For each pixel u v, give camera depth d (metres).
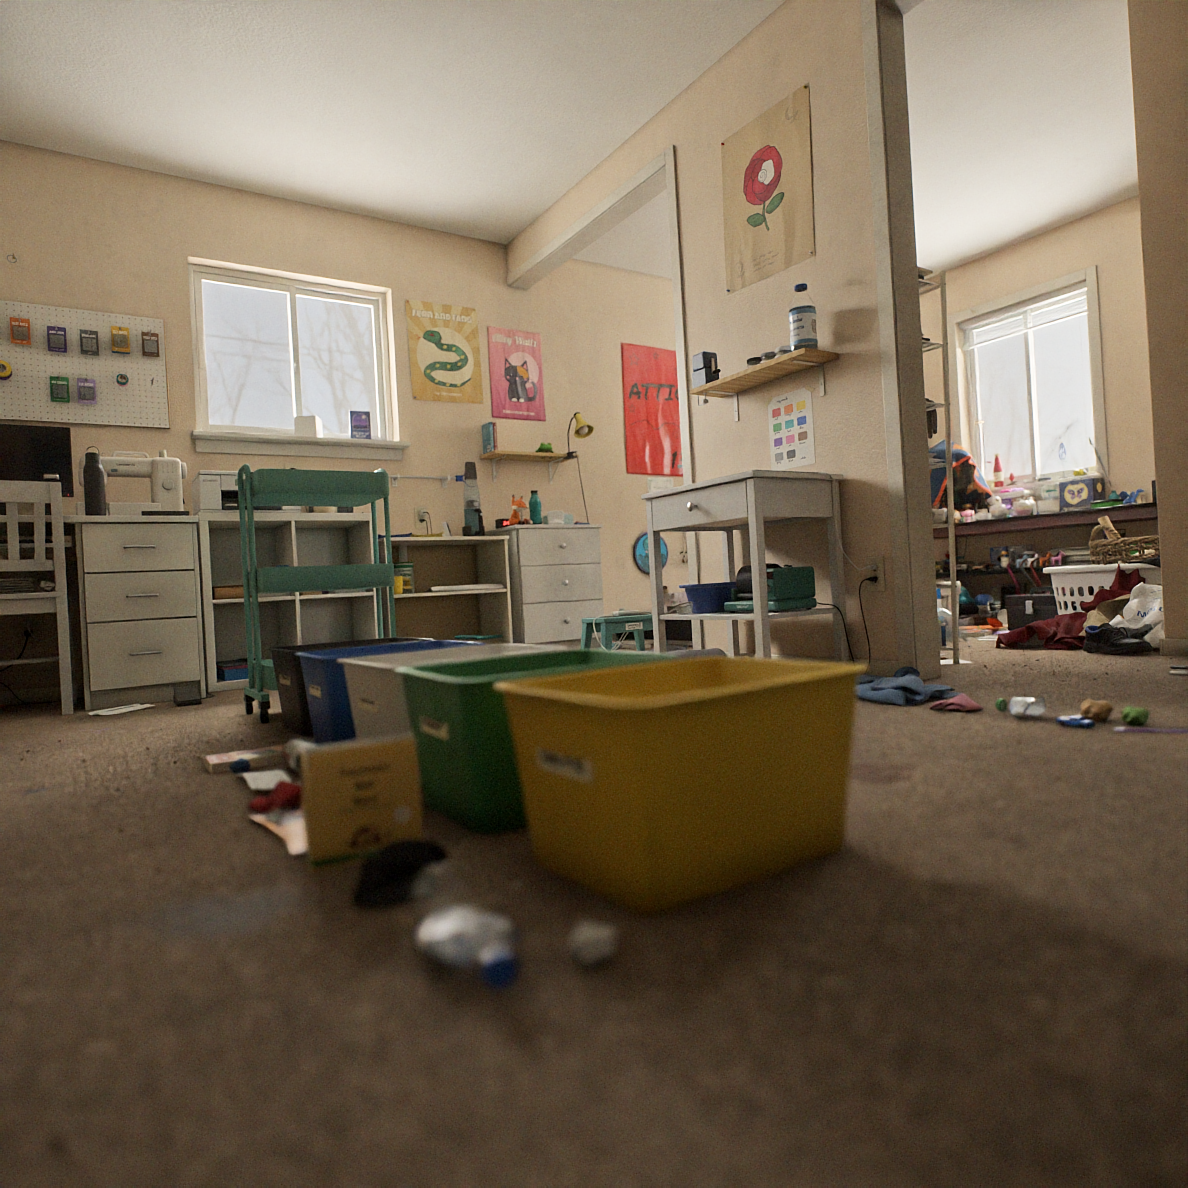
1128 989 0.659
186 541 3.223
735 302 3.175
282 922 0.898
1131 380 4.664
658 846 0.849
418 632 4.370
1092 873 0.908
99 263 3.640
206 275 3.962
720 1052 0.604
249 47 2.975
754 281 3.079
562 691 1.116
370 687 1.556
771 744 0.938
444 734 1.226
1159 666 2.580
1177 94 2.756
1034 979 0.684
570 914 0.876
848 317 2.721
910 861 0.977
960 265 5.518
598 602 4.569
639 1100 0.553
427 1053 0.624
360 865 0.982
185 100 3.263
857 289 2.685
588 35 3.014
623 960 0.761
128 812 1.437
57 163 3.565
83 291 3.603
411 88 3.268
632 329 5.269
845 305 2.729
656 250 4.988
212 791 1.565
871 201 2.623
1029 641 3.352
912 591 2.559
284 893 0.989
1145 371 4.601
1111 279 4.728
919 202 4.538
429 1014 0.682
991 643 3.657
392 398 4.437
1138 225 4.597
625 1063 0.596
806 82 2.826
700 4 2.885
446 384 4.538
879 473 2.645
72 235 3.587
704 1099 0.550
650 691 1.202
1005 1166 0.473
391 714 1.484
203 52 2.988
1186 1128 0.496
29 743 2.305
